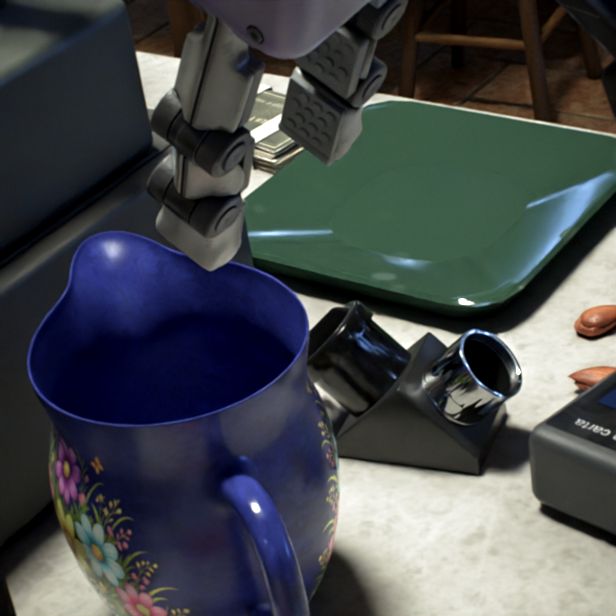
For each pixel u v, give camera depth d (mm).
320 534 569
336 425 704
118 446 525
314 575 579
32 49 632
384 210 840
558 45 3150
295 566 506
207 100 346
